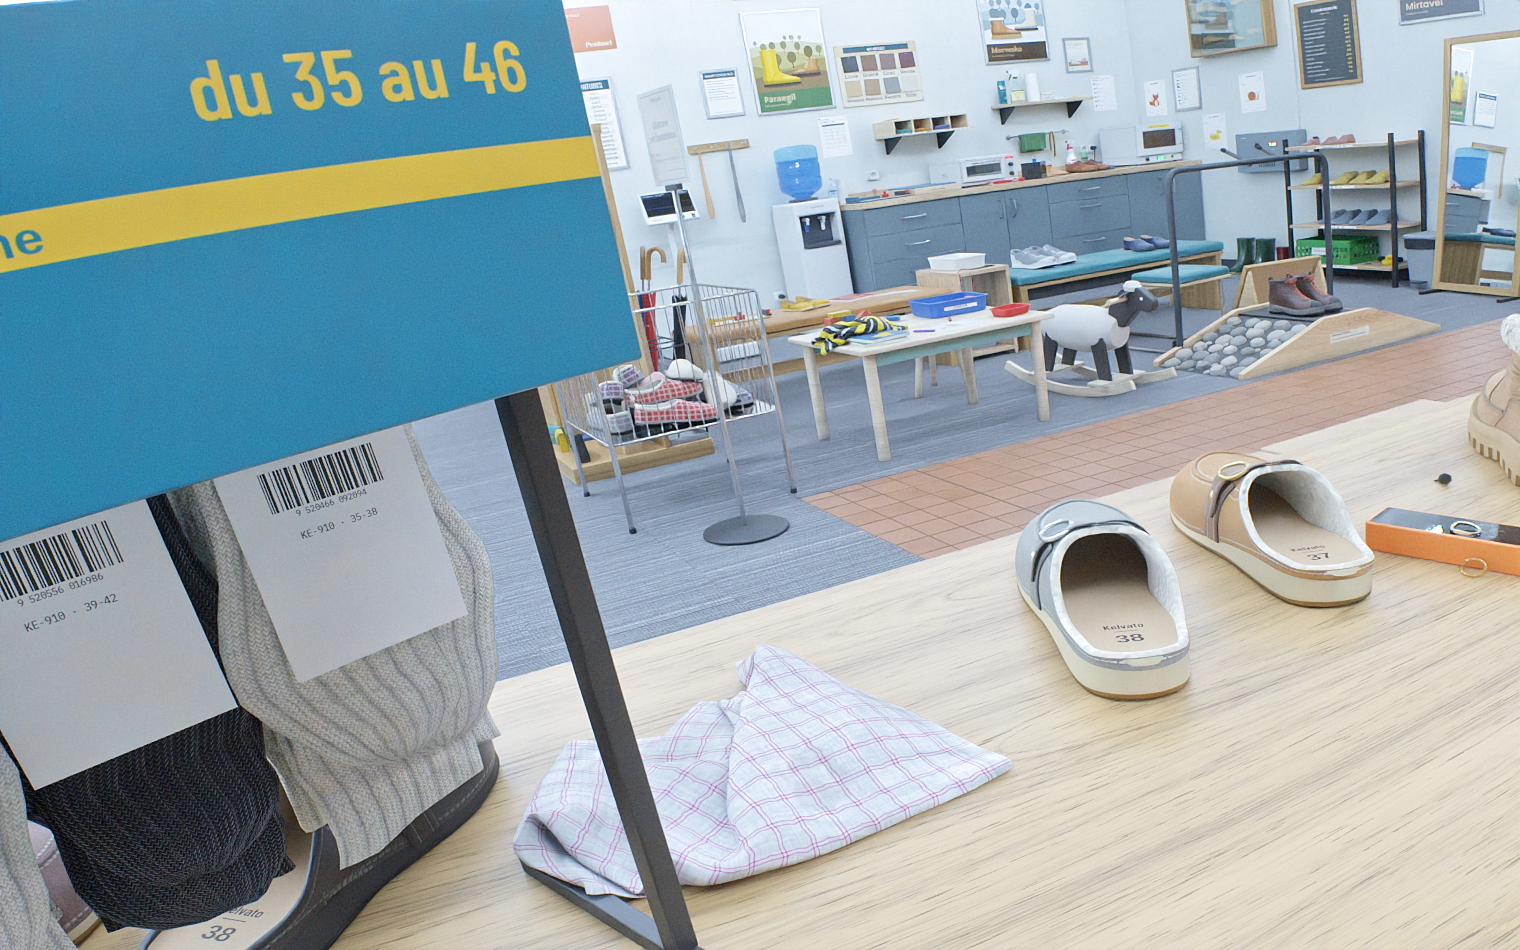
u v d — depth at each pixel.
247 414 0.256
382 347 0.278
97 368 0.230
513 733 0.707
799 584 2.771
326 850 0.505
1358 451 1.027
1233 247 7.265
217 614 0.382
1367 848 0.469
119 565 0.354
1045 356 4.480
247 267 0.250
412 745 0.446
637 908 0.511
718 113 6.418
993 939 0.455
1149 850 0.498
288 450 0.264
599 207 0.317
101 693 0.352
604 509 3.676
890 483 3.517
